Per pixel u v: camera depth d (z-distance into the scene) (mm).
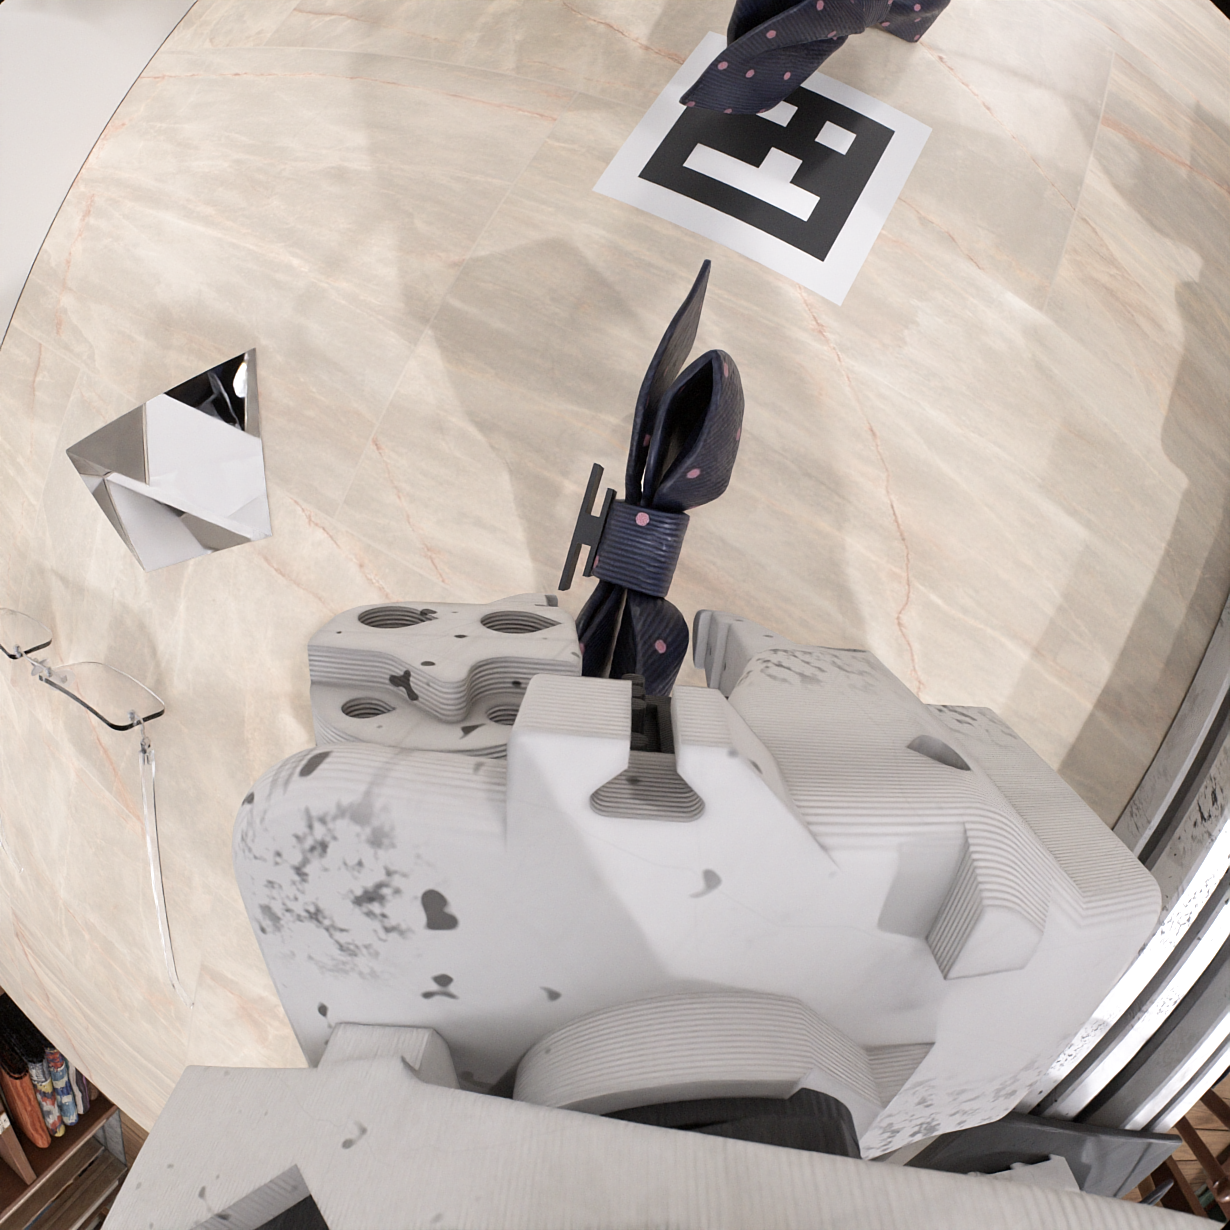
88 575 180
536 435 153
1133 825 134
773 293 141
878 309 138
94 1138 1800
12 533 186
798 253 139
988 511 140
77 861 201
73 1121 724
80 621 183
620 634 125
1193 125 106
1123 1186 109
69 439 176
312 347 158
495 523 157
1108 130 115
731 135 136
